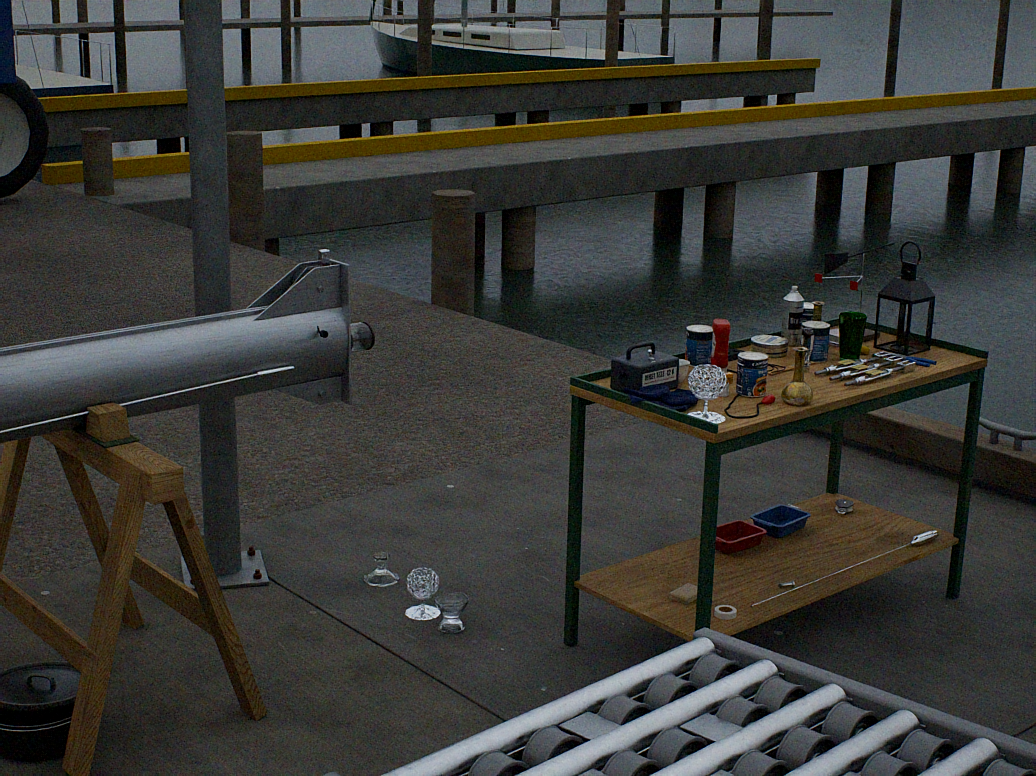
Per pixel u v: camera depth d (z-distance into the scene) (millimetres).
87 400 4025
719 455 4109
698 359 4699
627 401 4310
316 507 5809
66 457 4458
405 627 4817
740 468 6345
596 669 4567
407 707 4316
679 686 2871
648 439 6689
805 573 4742
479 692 4412
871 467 6391
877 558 4870
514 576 5222
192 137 4729
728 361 4774
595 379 4538
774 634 4823
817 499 5379
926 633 4849
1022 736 4218
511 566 5305
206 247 4814
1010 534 5687
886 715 2793
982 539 5633
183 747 4071
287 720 4227
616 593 4569
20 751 3945
